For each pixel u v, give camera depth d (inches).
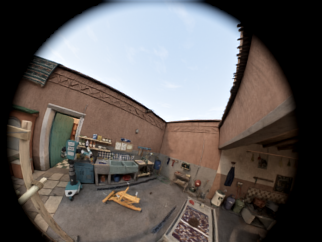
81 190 26.95
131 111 89.10
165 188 82.08
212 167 64.71
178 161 112.73
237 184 28.92
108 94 57.33
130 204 38.40
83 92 33.19
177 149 120.99
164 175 128.08
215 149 67.22
